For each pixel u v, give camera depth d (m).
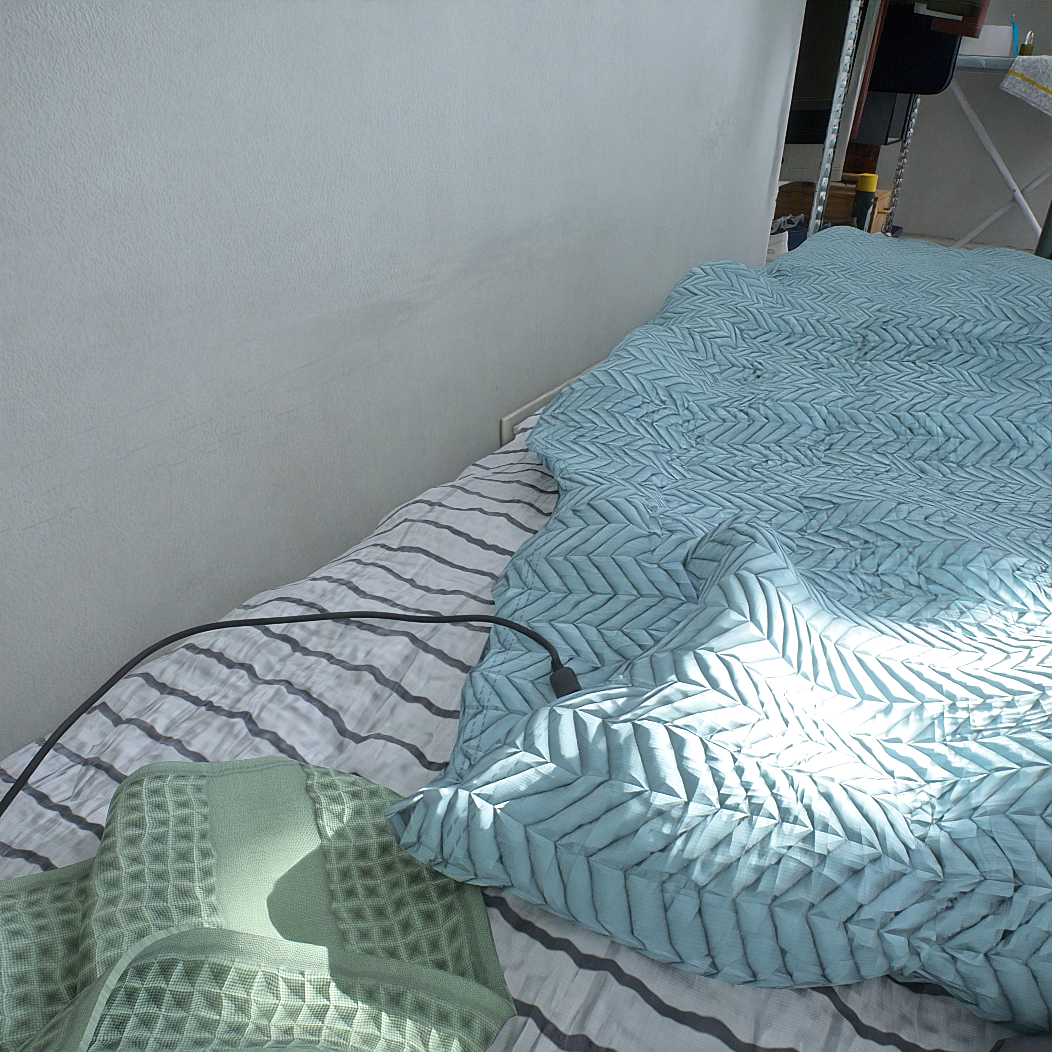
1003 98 2.724
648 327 0.675
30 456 0.429
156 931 0.230
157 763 0.293
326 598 0.425
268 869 0.261
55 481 0.446
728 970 0.233
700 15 0.962
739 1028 0.238
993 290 0.926
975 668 0.323
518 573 0.409
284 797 0.290
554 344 0.900
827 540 0.445
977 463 0.535
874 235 1.262
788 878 0.233
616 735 0.268
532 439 0.546
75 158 0.401
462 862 0.251
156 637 0.543
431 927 0.260
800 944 0.226
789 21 1.236
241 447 0.557
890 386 0.650
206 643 0.397
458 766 0.298
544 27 0.704
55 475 0.445
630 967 0.248
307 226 0.547
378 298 0.631
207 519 0.551
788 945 0.226
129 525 0.498
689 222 1.131
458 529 0.479
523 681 0.343
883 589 0.407
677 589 0.379
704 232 1.192
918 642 0.347
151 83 0.422
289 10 0.480
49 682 0.481
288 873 0.263
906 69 1.723
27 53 0.366
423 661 0.375
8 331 0.399
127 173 0.427
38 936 0.231
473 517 0.487
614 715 0.280
